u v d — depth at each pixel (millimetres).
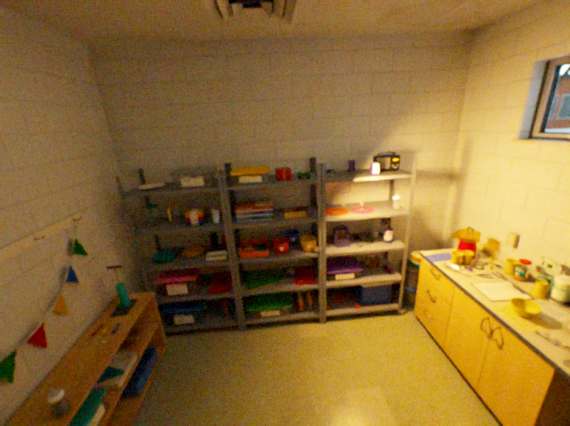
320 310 2873
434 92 2665
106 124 2508
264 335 2822
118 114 2505
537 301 1857
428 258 2494
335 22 2108
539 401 1531
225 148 2685
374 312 3065
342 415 2015
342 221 3056
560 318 1695
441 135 2815
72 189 2018
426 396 2117
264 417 2032
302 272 3043
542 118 2085
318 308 3005
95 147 2321
